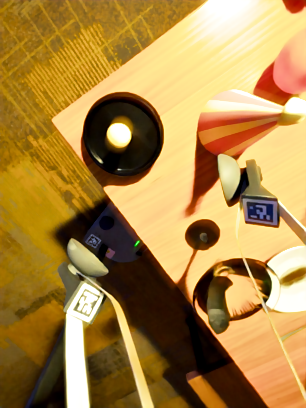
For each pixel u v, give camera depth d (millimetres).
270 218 116
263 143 353
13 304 1340
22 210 1143
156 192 373
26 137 1024
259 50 310
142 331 1457
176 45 304
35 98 972
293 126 346
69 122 331
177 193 375
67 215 1162
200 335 1489
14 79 946
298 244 419
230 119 264
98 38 908
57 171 1083
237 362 521
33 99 973
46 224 1174
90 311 128
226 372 957
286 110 181
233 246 415
